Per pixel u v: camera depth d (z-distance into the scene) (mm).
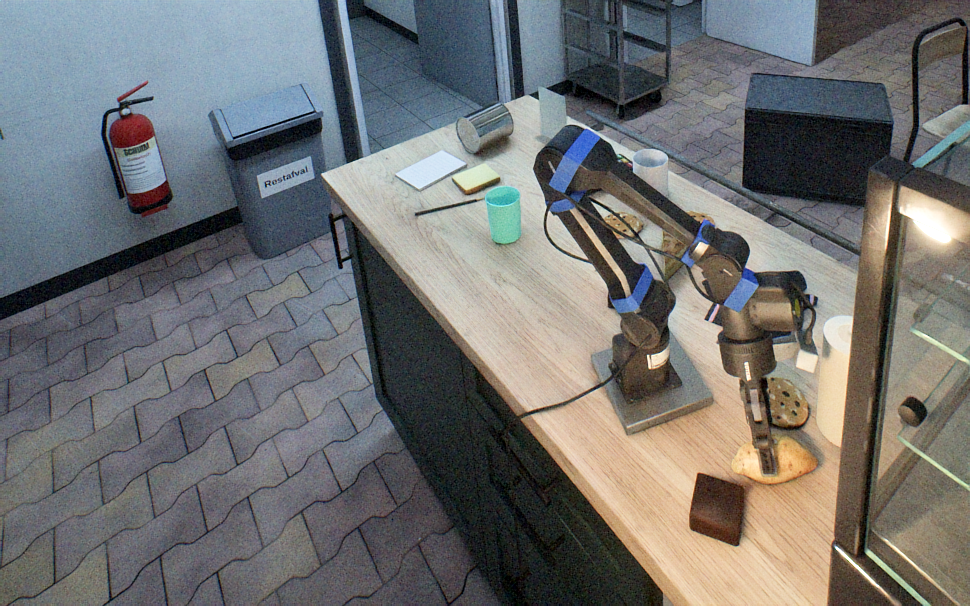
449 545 1699
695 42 4815
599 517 1014
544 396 1061
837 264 1309
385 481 1862
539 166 986
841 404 934
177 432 2046
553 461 1100
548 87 4032
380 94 4262
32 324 2514
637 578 946
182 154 2818
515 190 1447
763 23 4504
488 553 1463
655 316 997
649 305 1009
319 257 2781
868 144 2818
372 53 4940
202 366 2276
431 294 1291
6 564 1745
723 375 1081
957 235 491
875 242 546
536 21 3868
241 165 2621
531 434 1145
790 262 1322
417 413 1685
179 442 2015
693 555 837
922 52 2610
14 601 1667
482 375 1263
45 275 2604
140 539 1767
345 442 1980
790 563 824
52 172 2543
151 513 1826
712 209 1499
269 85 2986
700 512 857
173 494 1869
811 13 4207
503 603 1459
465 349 1189
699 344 1143
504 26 3732
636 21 5295
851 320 960
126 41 2602
